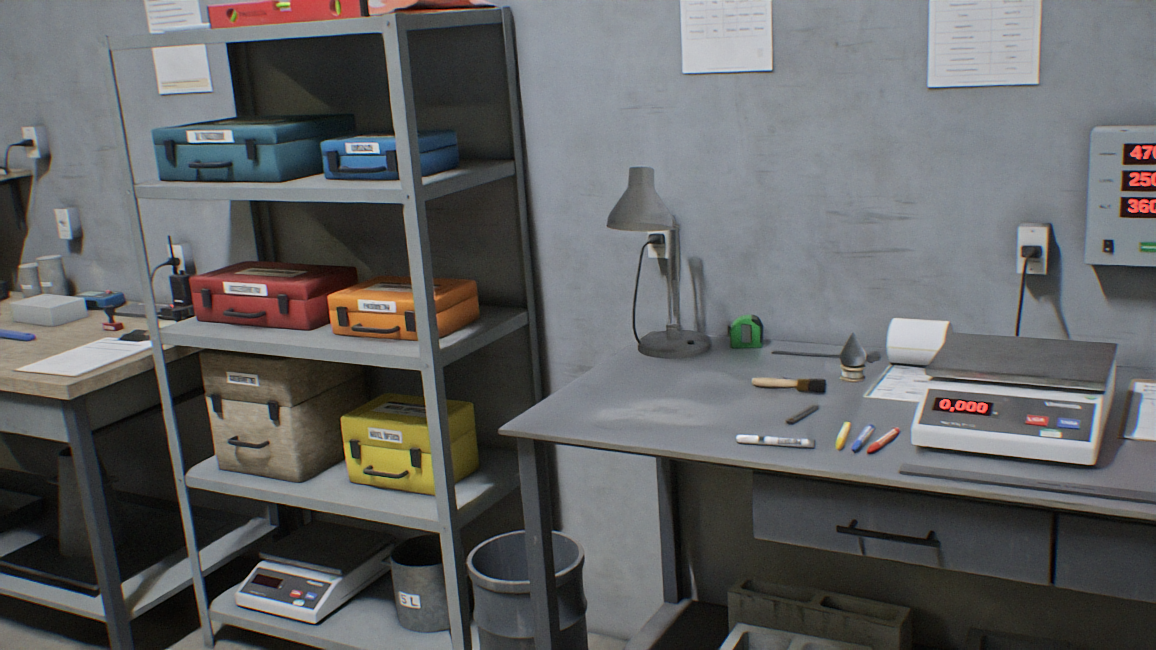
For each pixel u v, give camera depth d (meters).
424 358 2.572
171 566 3.329
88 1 3.422
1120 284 2.278
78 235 3.701
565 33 2.707
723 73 2.549
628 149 2.710
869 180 2.459
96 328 3.353
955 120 2.343
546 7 2.712
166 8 3.280
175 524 3.607
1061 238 2.307
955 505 1.854
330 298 2.792
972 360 2.054
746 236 2.628
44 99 3.630
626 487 2.973
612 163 2.740
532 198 2.872
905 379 2.325
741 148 2.577
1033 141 2.283
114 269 3.690
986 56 2.279
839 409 2.190
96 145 3.574
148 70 3.381
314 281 2.873
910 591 2.672
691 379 2.425
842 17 2.394
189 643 3.255
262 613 3.146
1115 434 1.977
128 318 3.446
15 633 3.381
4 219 3.887
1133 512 1.696
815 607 2.485
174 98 3.362
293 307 2.872
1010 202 2.335
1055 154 2.271
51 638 3.337
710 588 2.934
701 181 2.644
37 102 3.650
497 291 3.000
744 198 2.605
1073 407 1.898
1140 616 2.436
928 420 1.961
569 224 2.842
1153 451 1.897
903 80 2.370
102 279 3.731
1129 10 2.143
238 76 3.196
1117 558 1.754
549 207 2.856
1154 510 1.691
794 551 2.789
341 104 3.077
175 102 3.364
